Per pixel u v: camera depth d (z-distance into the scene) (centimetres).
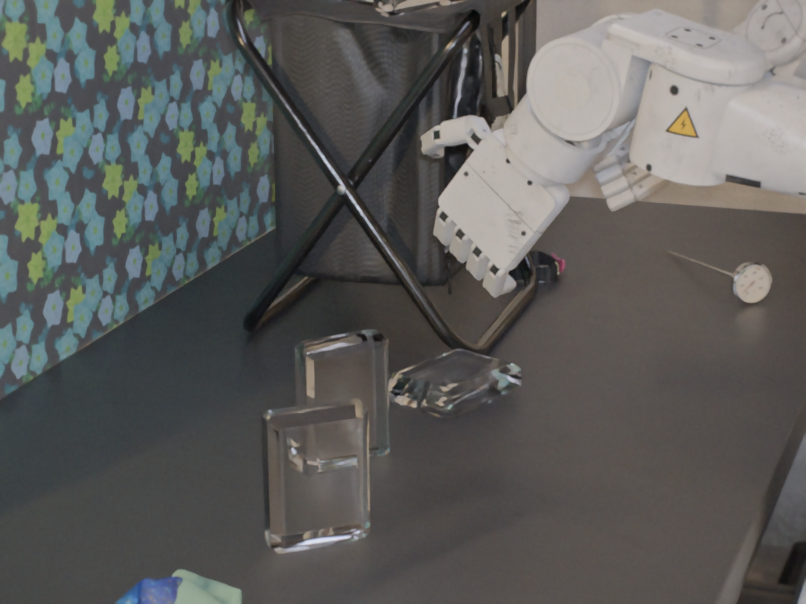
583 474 157.5
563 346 189.5
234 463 160.3
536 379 180.1
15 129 174.1
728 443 164.0
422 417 170.5
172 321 198.2
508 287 154.6
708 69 129.6
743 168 132.6
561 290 208.1
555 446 163.6
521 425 168.5
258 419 170.3
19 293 177.6
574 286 209.5
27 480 157.0
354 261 186.2
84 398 175.9
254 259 220.8
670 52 130.7
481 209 146.6
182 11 204.7
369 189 183.9
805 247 224.3
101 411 172.5
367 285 210.4
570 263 218.3
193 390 177.8
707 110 131.2
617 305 202.6
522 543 144.4
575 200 246.8
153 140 201.0
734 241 227.0
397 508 150.9
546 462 160.1
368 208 184.5
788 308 201.2
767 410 171.7
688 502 151.7
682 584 137.4
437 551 143.1
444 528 147.1
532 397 175.4
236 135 221.2
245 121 223.3
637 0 300.3
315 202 185.3
